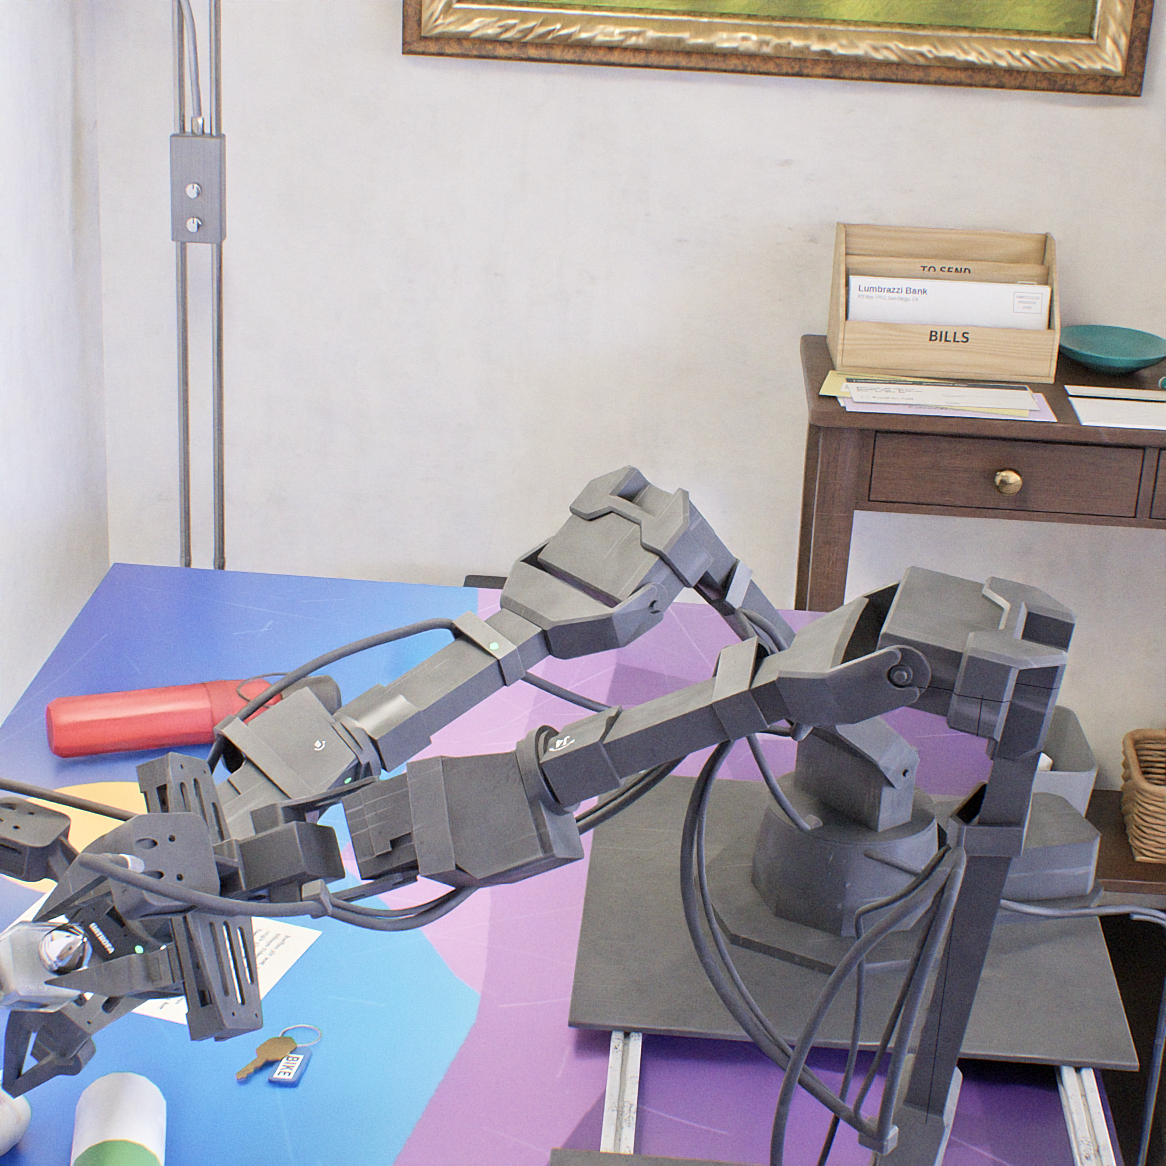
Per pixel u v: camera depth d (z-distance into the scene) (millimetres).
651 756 1141
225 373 3075
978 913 1125
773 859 1699
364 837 1206
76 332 2921
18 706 2047
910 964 1102
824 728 1645
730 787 1911
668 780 1917
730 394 3056
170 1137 1477
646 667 2192
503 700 2108
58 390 2851
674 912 1718
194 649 2179
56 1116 1492
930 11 2843
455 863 1177
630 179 2958
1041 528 3104
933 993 1146
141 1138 1390
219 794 1356
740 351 3034
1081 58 2828
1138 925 3247
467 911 1757
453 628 1453
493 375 3060
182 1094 1521
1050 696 1073
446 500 3127
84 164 2908
